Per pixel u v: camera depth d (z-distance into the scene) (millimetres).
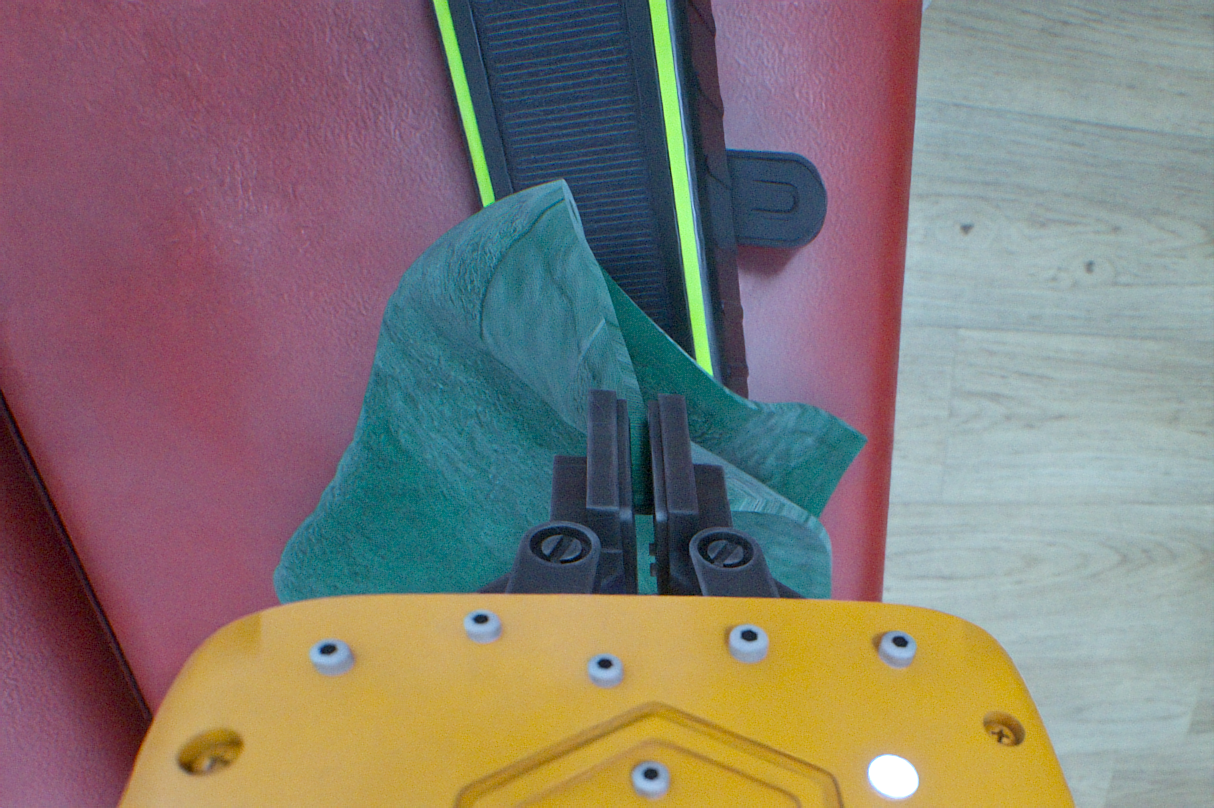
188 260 229
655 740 73
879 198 271
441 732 70
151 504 259
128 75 208
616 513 113
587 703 74
